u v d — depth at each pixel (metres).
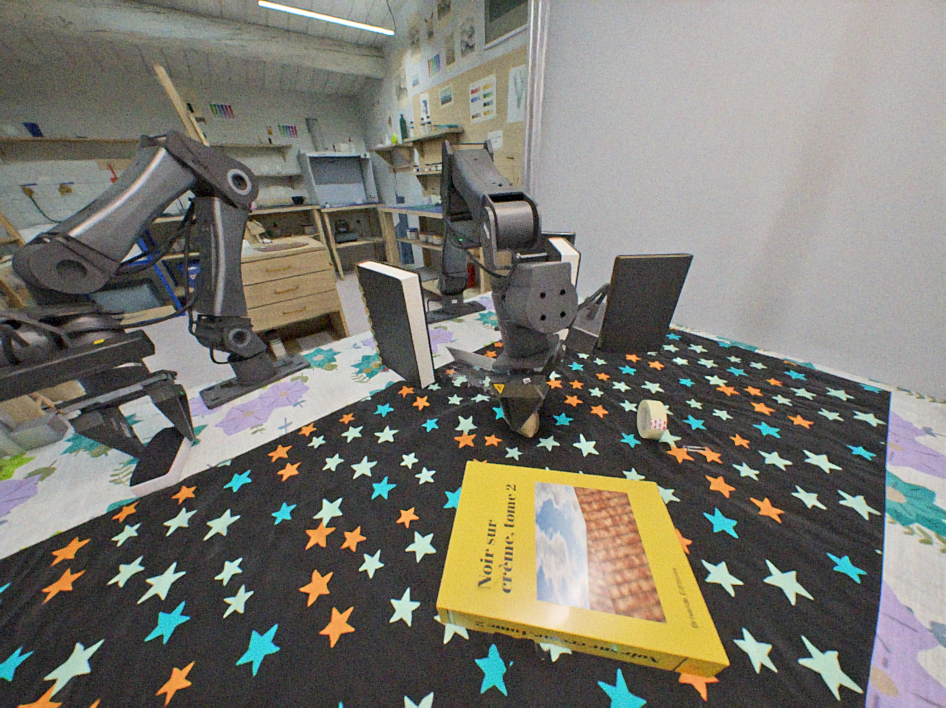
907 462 0.386
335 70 2.788
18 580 0.309
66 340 0.354
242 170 0.492
